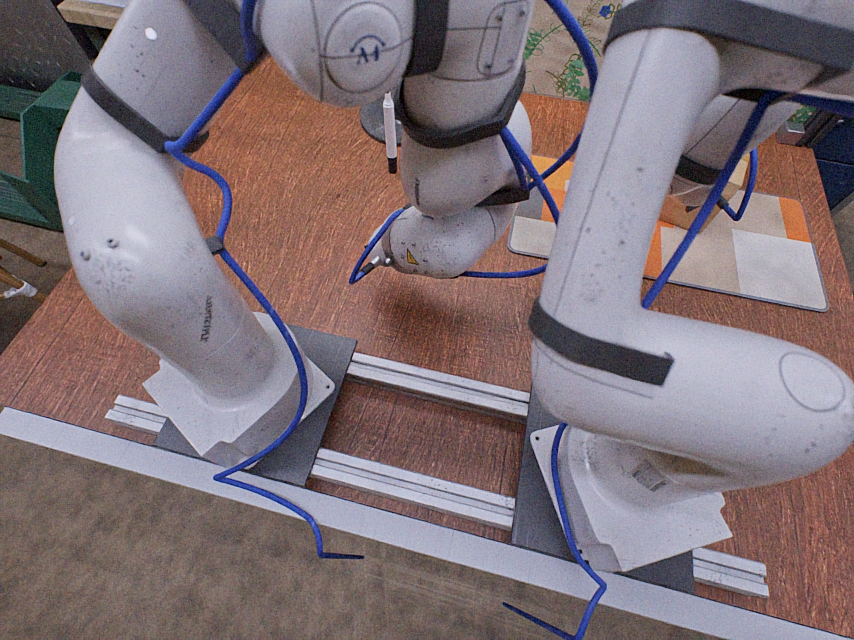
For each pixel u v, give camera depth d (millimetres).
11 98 2045
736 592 444
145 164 304
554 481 416
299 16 196
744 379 220
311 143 770
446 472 501
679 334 232
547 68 799
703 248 660
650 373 219
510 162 359
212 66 305
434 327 593
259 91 841
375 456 509
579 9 707
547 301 242
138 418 497
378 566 1195
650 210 202
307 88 225
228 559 1199
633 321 223
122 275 257
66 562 1191
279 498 462
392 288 623
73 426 525
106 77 289
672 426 226
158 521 1244
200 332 317
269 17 206
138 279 260
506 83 280
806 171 750
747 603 442
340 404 539
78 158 292
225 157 751
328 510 482
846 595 446
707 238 669
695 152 349
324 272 635
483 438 520
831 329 598
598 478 389
